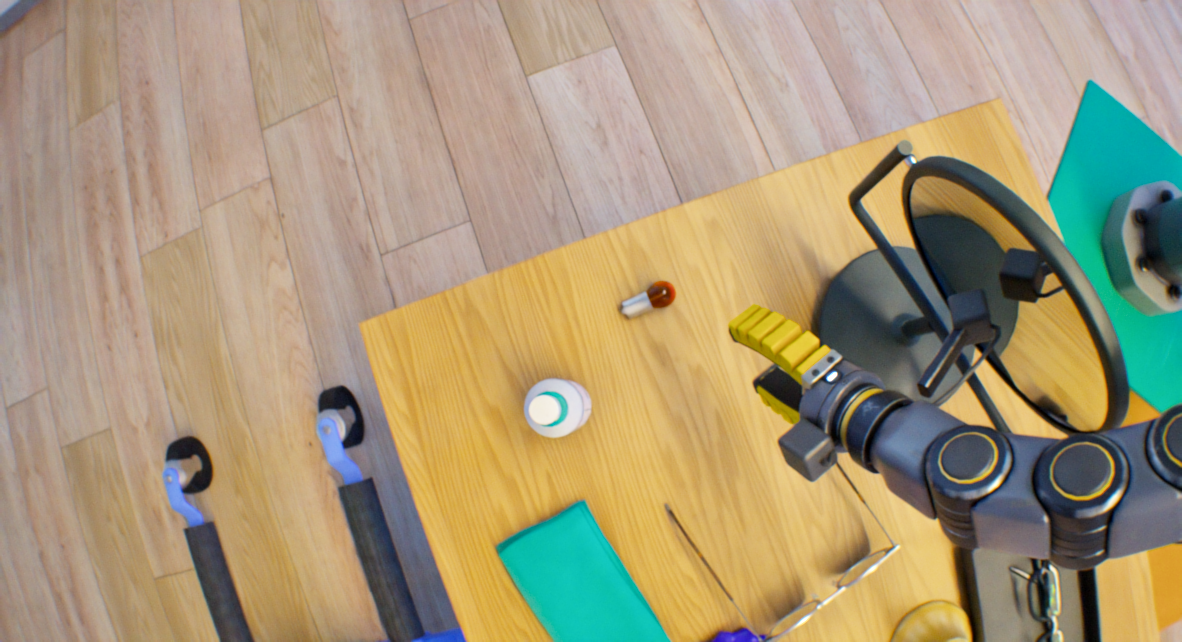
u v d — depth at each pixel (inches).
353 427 52.30
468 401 23.36
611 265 23.47
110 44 61.22
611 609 21.51
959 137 22.87
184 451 51.66
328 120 57.17
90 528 55.05
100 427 56.03
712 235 23.28
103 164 59.34
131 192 58.50
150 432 55.44
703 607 21.85
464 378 23.46
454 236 54.82
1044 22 52.48
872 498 21.75
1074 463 9.66
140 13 61.27
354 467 48.92
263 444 54.29
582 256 23.59
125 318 57.00
